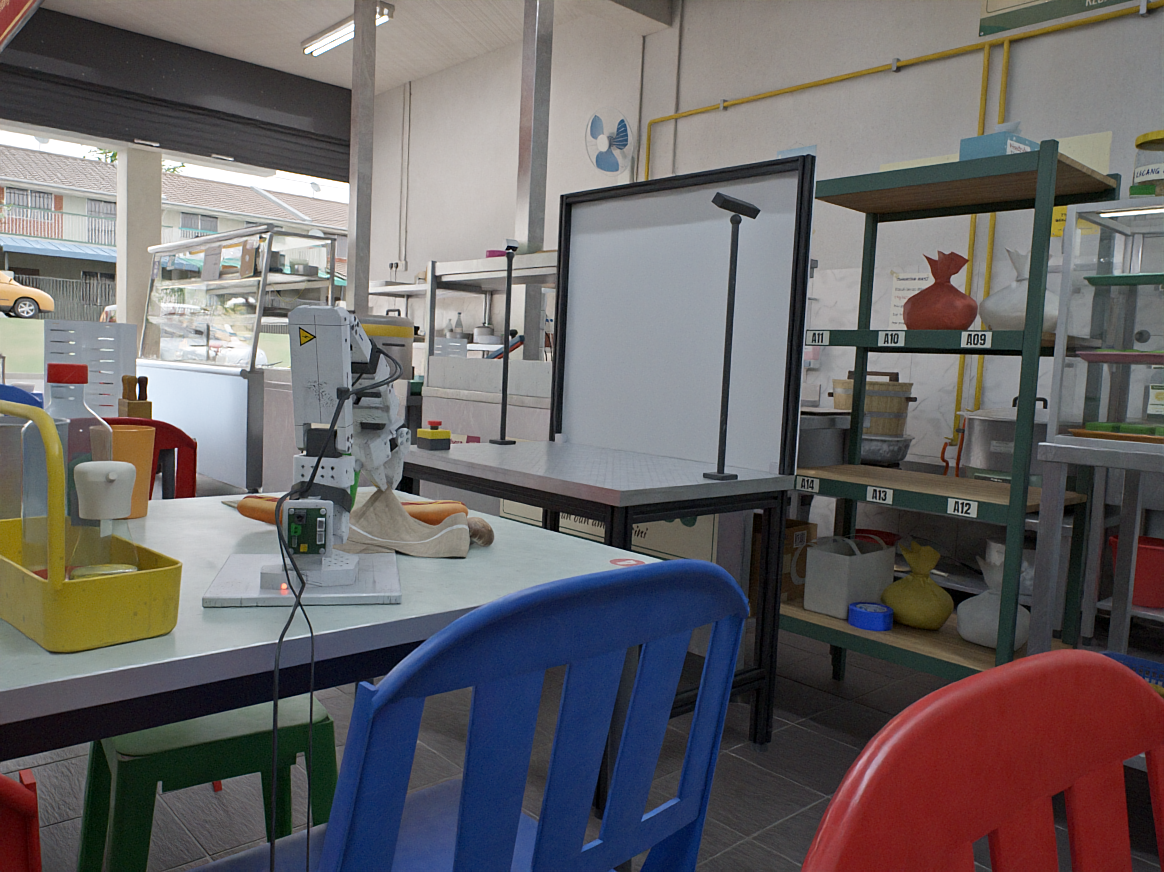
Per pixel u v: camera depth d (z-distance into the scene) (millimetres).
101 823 1394
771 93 5020
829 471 2582
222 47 7227
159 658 640
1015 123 2181
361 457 1038
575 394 2863
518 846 991
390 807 569
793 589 2897
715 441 2446
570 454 2519
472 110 7214
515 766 630
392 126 8137
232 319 5439
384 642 758
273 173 10324
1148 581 3311
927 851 388
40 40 6541
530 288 4153
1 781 390
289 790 1524
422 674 554
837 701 2684
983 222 4201
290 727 1250
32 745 620
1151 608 3318
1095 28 3833
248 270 5259
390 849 579
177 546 999
